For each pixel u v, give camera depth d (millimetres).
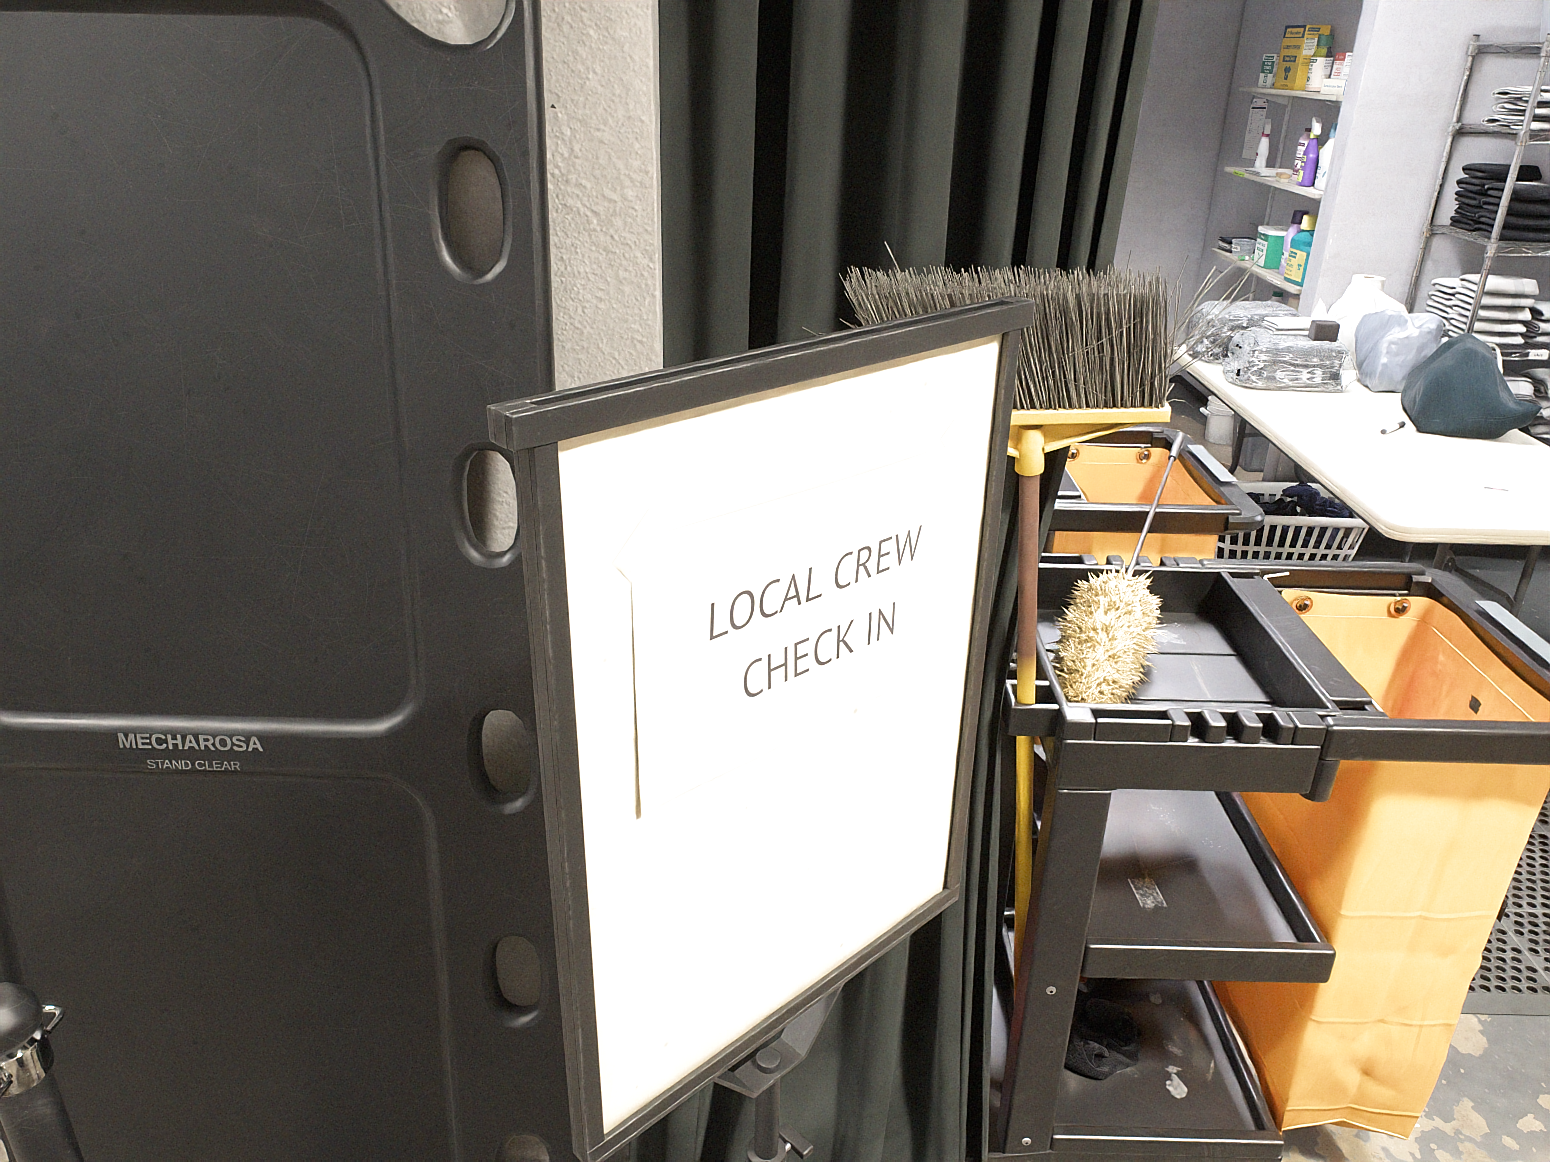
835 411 845
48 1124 1098
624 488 728
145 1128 1577
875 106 1339
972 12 1284
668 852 876
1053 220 1281
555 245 1293
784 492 835
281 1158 1590
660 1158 1824
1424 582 1861
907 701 1044
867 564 930
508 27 1145
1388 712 1937
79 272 1232
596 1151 920
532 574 703
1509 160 4102
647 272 1305
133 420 1280
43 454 1293
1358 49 4027
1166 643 1785
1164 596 1872
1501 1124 2070
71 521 1316
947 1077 1657
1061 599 1877
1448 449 3272
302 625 1351
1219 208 6101
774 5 1316
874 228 1384
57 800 1425
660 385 706
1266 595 1767
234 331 1248
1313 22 5041
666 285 1360
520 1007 1529
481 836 1422
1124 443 2550
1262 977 1606
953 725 1117
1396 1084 1780
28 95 1179
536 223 1203
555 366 1353
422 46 1152
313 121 1183
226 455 1290
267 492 1303
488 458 1404
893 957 1610
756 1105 1161
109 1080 1553
